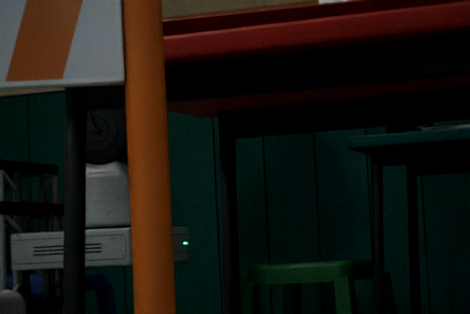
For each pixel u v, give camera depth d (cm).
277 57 137.4
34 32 99.1
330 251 355.7
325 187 357.2
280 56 137.3
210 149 369.1
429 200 347.5
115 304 376.1
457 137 265.1
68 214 144.4
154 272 96.9
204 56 136.2
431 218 347.0
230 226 190.0
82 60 99.0
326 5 134.1
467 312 342.4
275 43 132.1
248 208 364.3
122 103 143.8
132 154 98.1
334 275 305.4
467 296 342.6
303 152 359.9
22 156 389.0
